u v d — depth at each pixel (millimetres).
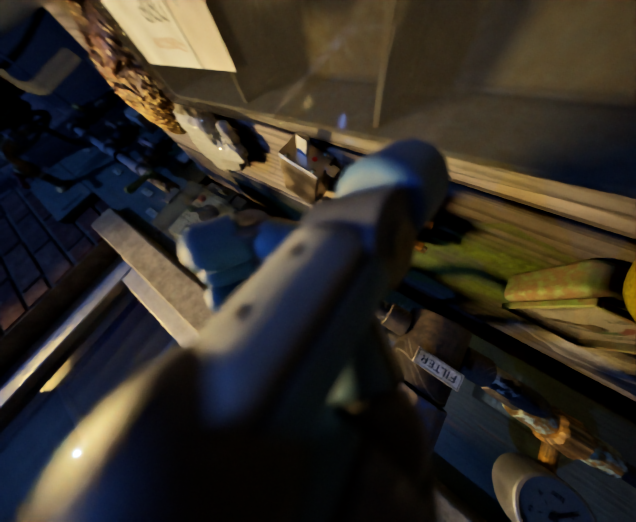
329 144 144
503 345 265
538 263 124
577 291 96
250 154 227
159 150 454
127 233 416
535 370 233
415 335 140
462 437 222
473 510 199
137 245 398
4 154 455
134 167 429
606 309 87
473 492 205
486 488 204
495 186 98
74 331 452
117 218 441
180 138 329
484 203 109
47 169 659
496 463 181
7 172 700
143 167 428
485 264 155
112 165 564
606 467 157
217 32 66
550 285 109
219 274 53
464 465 213
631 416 220
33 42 710
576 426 165
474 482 207
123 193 504
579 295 96
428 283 254
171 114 209
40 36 715
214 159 218
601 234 90
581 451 159
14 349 446
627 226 81
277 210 369
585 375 239
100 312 480
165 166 518
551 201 89
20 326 435
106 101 608
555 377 243
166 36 82
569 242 101
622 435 202
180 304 328
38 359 434
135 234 411
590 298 92
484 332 276
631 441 199
